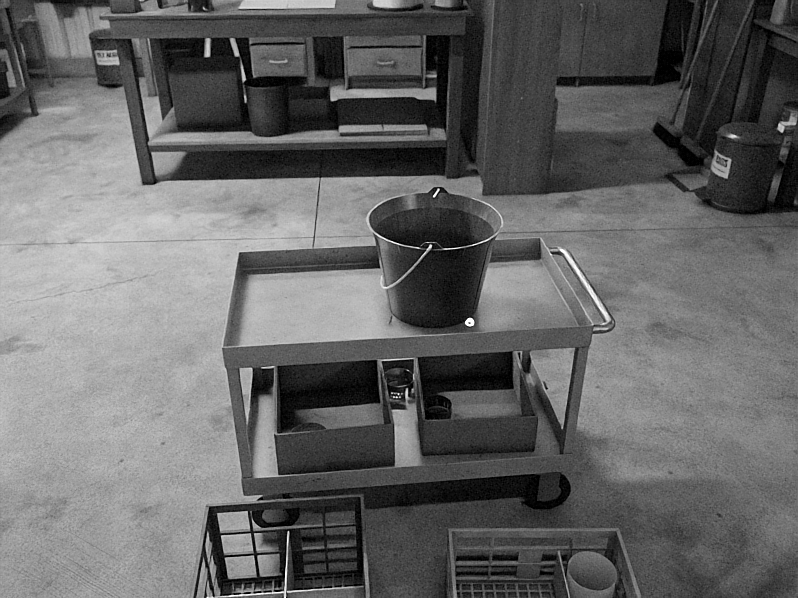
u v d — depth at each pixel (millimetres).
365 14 3623
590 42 5554
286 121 4012
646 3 5433
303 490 1867
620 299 3009
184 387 2514
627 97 5496
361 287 1962
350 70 5565
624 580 1692
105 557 1908
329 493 2098
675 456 2226
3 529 1987
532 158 3833
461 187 4018
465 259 1678
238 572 1868
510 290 1948
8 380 2548
